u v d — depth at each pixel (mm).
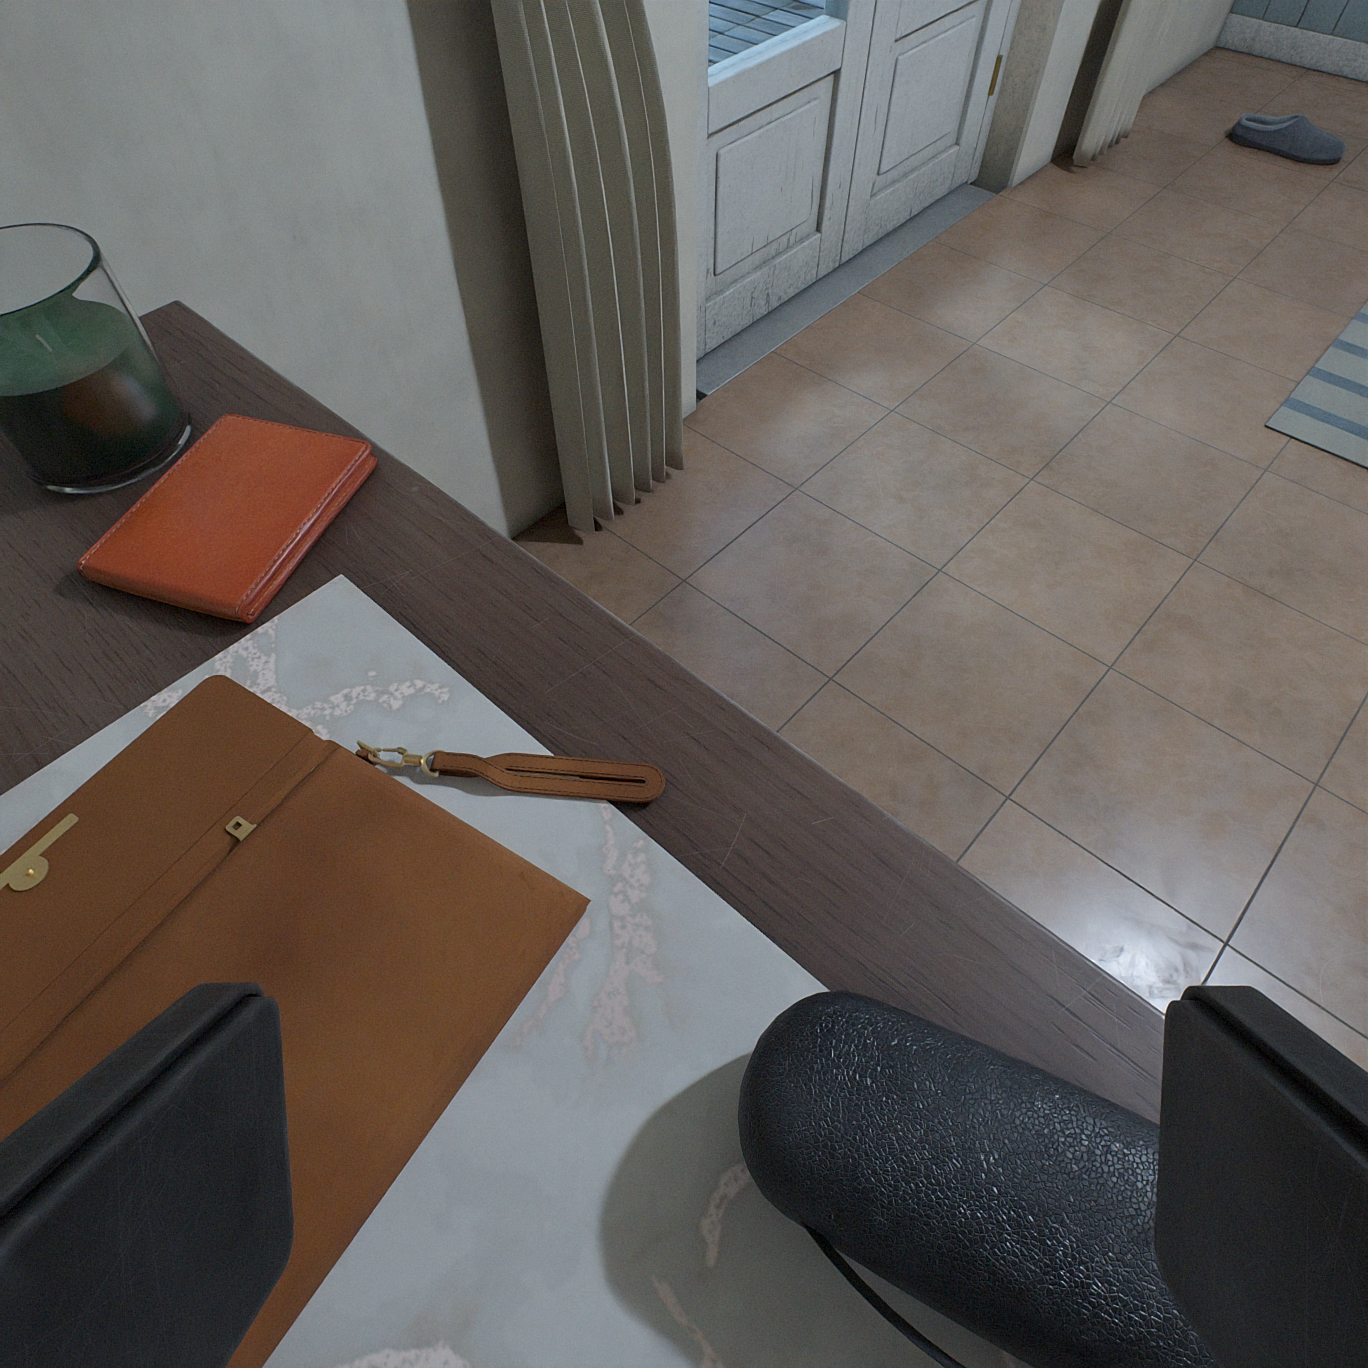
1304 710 1275
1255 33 2670
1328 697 1287
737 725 331
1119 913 1101
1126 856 1146
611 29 1014
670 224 1219
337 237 996
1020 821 1179
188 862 297
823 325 1884
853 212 1930
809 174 1754
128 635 364
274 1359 219
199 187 865
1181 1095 83
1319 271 1970
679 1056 259
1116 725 1266
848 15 1570
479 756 316
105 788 314
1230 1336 76
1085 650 1348
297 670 348
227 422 427
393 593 375
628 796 309
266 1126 87
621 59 1038
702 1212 236
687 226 1416
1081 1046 261
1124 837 1162
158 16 768
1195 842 1156
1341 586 1414
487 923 271
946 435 1659
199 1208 76
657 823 308
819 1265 228
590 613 366
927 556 1473
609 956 277
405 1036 251
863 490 1573
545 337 1216
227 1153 80
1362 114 2442
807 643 1368
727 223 1650
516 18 910
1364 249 2021
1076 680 1315
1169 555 1463
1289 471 1579
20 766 327
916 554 1476
